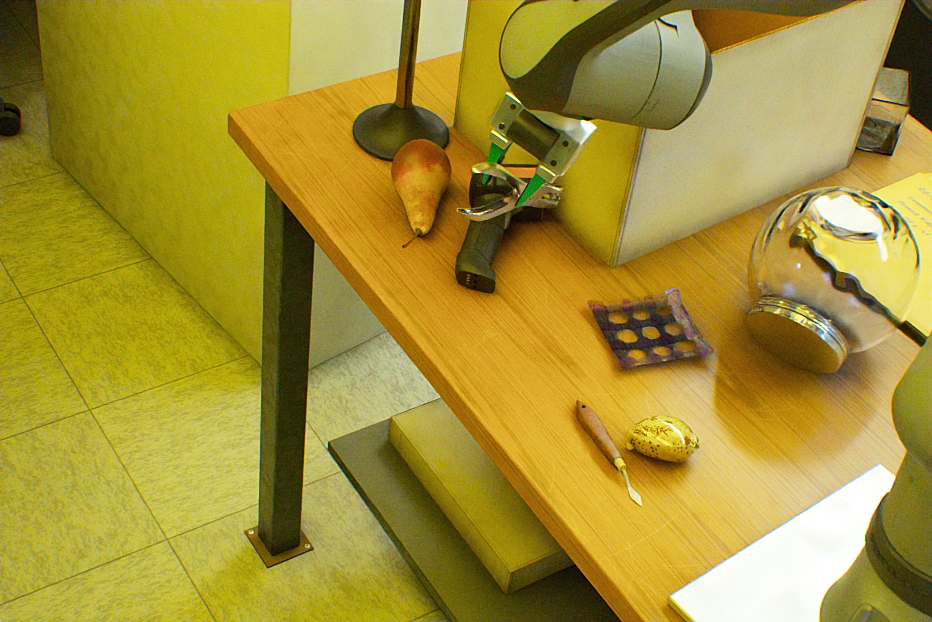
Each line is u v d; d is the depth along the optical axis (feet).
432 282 5.553
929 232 5.997
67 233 9.443
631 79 4.216
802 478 5.030
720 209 5.919
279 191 5.969
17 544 7.700
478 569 6.956
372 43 7.562
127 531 7.825
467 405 5.133
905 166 6.368
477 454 7.260
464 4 7.853
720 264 5.789
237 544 7.832
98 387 8.531
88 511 7.894
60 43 9.174
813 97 5.830
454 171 6.046
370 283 5.522
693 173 5.651
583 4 4.023
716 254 5.830
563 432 5.074
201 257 8.817
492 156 4.970
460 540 7.068
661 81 4.252
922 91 10.368
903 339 5.580
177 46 8.047
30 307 8.939
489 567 6.933
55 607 7.450
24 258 9.240
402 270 5.585
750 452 5.092
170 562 7.710
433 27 7.796
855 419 5.255
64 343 8.754
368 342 9.003
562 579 6.963
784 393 5.313
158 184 8.883
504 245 5.746
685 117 4.357
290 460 7.376
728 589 4.619
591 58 4.096
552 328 5.438
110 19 8.532
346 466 7.330
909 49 10.745
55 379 8.543
